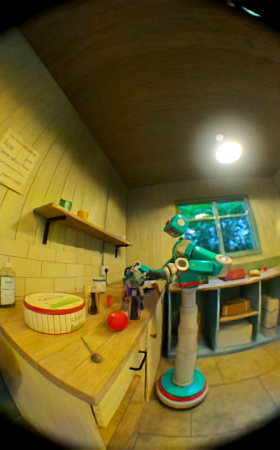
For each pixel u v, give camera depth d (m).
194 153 1.407
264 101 0.520
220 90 0.602
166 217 1.879
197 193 1.866
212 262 0.461
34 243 0.548
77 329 0.287
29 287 0.453
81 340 0.235
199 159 1.498
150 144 1.321
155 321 0.695
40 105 0.475
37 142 0.537
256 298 0.865
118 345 0.237
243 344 0.704
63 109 0.687
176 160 1.557
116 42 0.307
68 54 0.321
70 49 0.286
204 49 0.301
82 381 0.099
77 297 0.421
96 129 1.086
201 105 0.794
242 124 0.863
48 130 0.600
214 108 0.792
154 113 0.939
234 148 0.997
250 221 1.552
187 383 0.394
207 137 1.143
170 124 1.049
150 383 0.405
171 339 1.165
